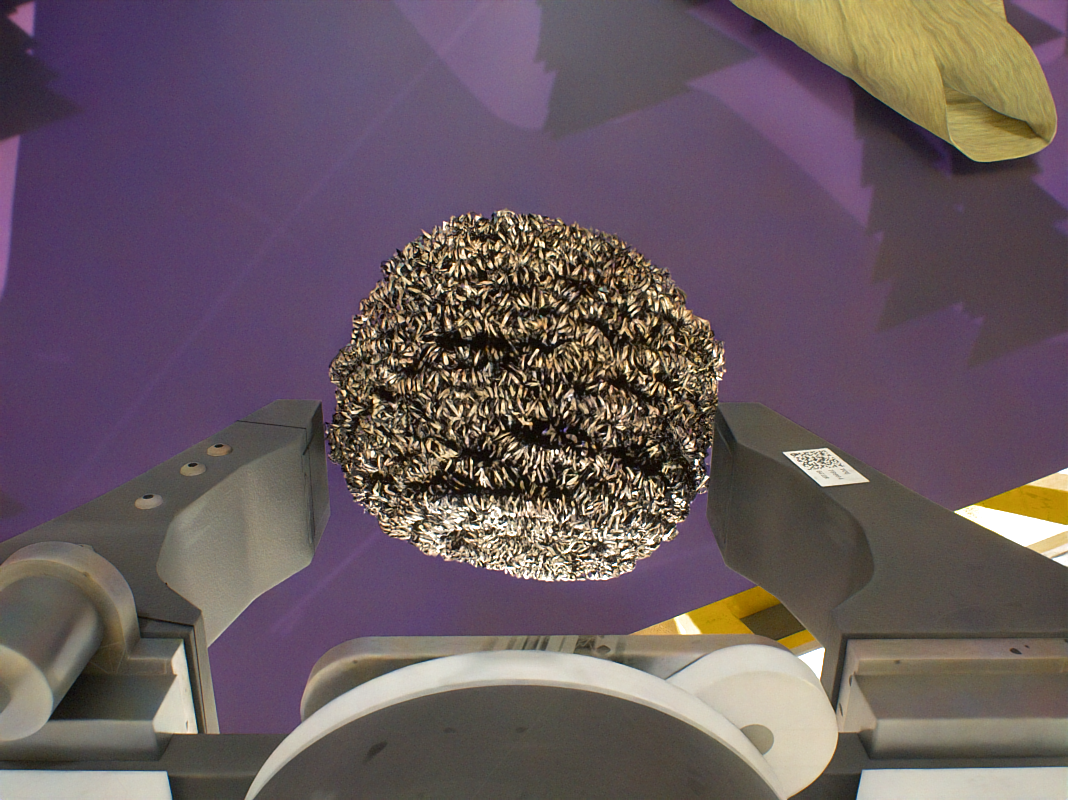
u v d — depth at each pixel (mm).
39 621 94
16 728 92
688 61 322
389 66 319
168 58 318
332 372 181
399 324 161
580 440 154
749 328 323
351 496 319
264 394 319
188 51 318
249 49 318
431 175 320
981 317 325
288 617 319
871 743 101
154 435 318
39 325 317
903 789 97
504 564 192
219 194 318
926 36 311
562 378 155
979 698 103
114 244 317
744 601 952
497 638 89
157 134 317
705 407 183
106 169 317
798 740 86
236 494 151
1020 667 107
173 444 318
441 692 77
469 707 74
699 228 322
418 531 177
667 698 80
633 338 159
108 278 317
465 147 320
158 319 318
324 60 319
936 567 124
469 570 320
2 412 316
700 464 175
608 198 321
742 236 323
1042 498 807
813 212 323
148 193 317
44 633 93
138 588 117
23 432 316
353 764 72
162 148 318
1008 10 325
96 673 105
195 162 318
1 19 316
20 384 316
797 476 153
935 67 297
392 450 162
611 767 69
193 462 150
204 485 144
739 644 88
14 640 90
